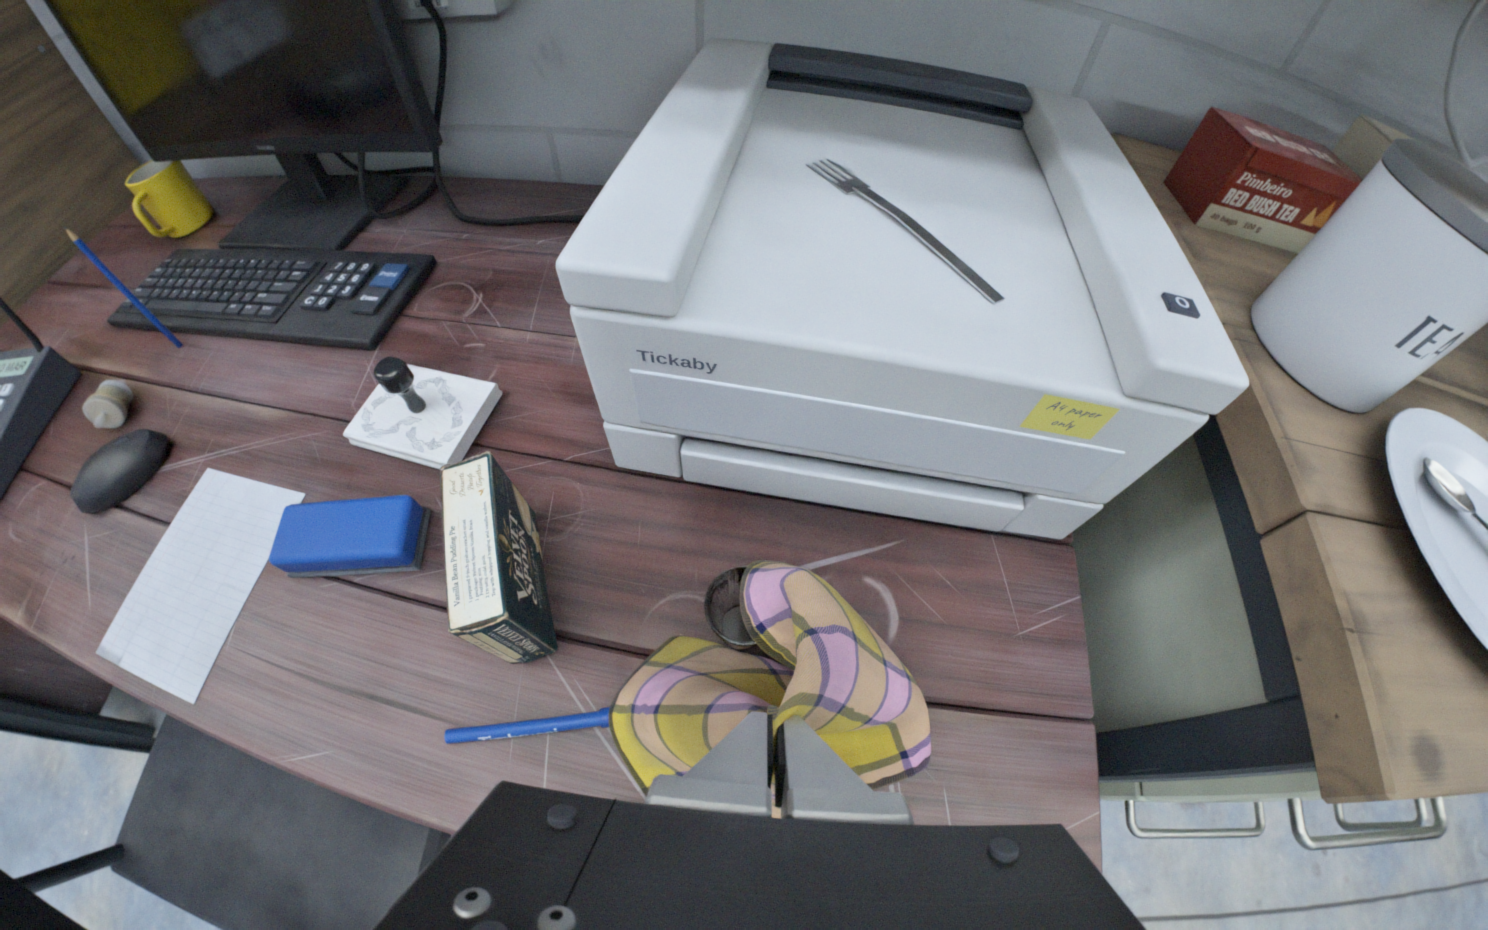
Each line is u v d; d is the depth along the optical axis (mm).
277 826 441
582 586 358
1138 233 286
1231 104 425
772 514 395
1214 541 354
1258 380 280
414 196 621
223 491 379
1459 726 164
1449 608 197
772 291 279
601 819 99
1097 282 284
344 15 380
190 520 363
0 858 636
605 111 573
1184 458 403
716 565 371
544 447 419
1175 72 419
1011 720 318
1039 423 277
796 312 271
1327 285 247
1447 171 185
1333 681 195
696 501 398
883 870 89
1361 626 194
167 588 330
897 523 395
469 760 293
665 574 366
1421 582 206
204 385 442
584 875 82
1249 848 818
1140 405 252
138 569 336
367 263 513
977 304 282
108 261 561
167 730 475
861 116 410
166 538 352
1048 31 423
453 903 71
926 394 276
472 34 506
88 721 702
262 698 298
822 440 326
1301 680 213
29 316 501
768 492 390
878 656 268
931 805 291
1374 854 779
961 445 305
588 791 289
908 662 338
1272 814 850
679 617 350
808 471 359
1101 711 446
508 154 635
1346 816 831
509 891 76
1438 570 191
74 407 421
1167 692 370
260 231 565
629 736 286
